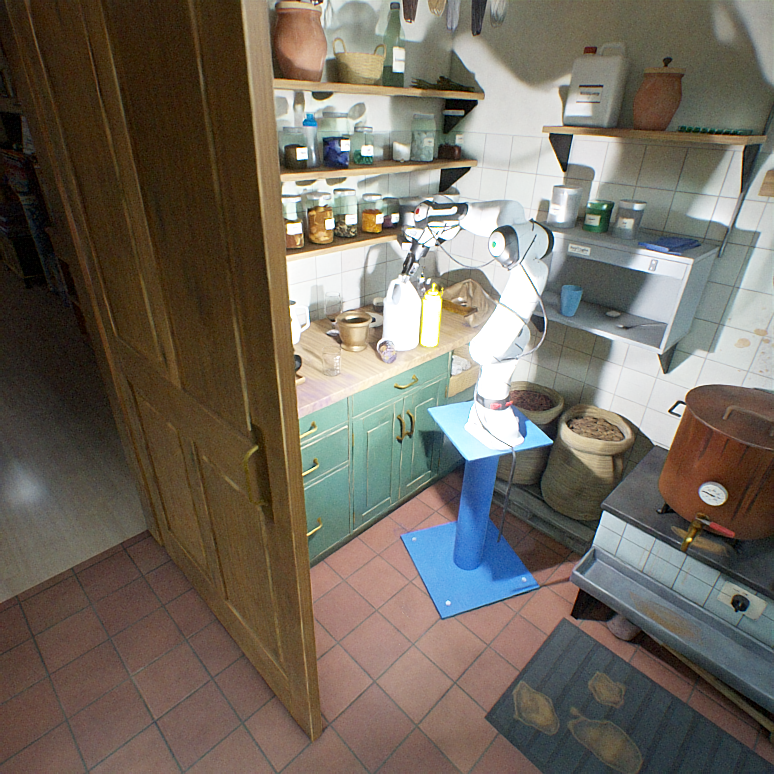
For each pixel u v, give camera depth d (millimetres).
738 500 1611
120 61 940
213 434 1238
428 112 2370
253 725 1594
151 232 1104
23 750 1513
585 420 2288
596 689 1725
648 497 1949
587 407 2320
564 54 1992
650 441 2283
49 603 1953
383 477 2214
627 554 1930
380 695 1688
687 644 1640
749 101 1644
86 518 2353
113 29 916
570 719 1634
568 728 1613
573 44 1957
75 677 1708
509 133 2265
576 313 2121
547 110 2112
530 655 1829
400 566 2164
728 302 1879
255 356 927
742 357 1908
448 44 2300
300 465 1023
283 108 1855
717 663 1585
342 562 2174
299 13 1595
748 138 1496
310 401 1694
